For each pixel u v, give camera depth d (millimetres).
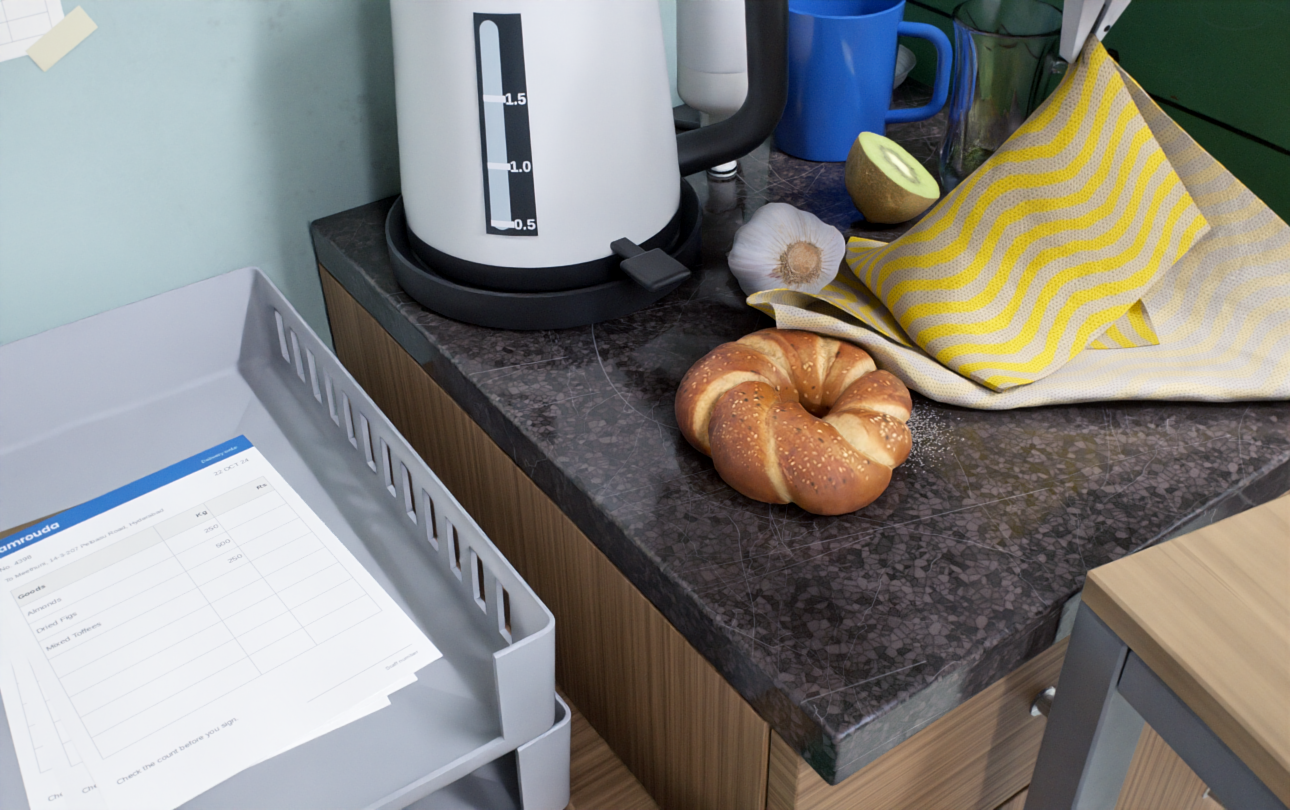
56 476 676
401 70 640
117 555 624
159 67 680
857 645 487
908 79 911
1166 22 743
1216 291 625
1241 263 616
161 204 720
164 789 513
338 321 796
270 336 747
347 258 733
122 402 720
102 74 665
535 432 597
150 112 690
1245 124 725
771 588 512
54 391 694
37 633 583
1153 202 595
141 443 697
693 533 539
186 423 710
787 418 543
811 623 497
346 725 539
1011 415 598
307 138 751
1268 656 446
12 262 687
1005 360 607
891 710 466
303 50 722
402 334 698
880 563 522
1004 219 593
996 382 593
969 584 512
